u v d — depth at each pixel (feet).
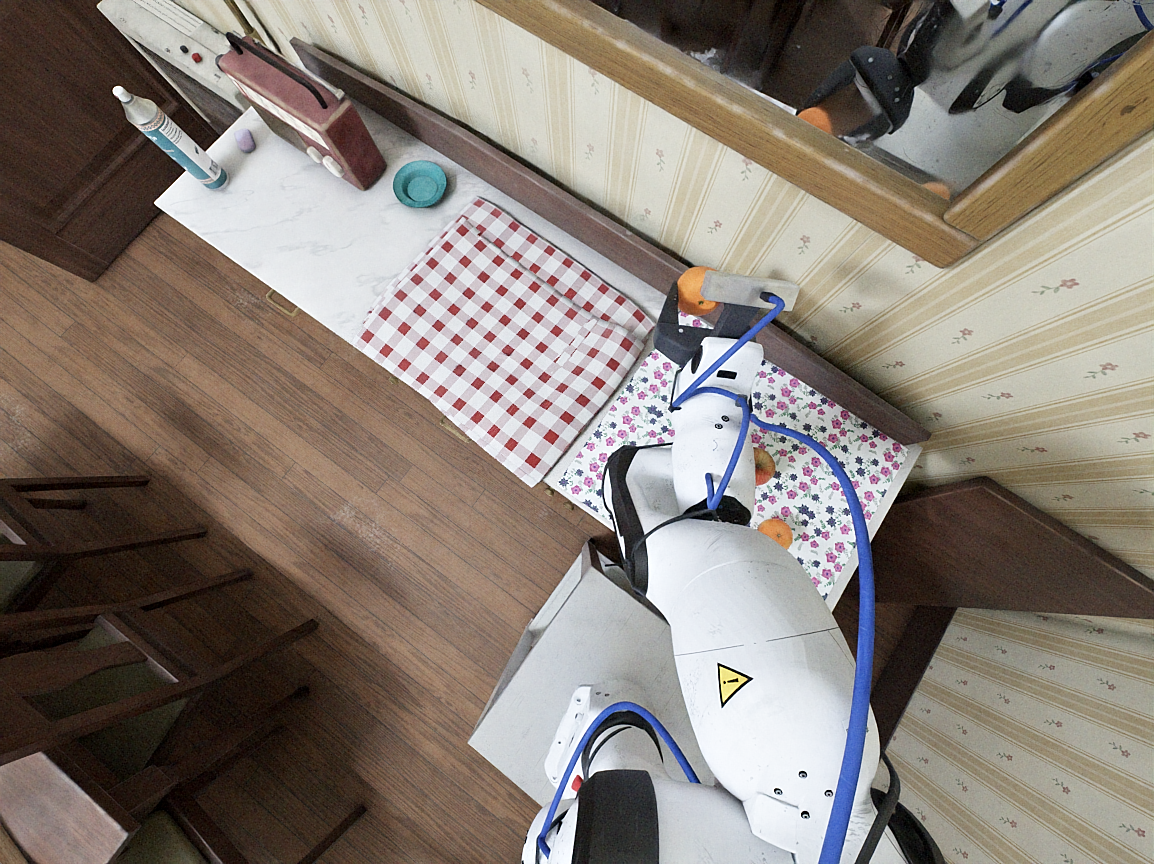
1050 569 3.025
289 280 3.030
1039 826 3.215
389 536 5.570
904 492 3.676
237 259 3.060
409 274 2.932
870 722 0.689
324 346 6.061
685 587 1.005
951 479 3.100
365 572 5.485
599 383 2.778
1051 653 3.825
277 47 3.708
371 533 5.576
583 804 0.722
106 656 3.483
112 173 5.746
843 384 2.646
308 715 5.172
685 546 1.109
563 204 2.821
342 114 2.686
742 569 0.935
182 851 3.581
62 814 2.808
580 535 5.576
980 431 2.518
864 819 0.684
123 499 5.654
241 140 3.201
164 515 5.616
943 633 4.868
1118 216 1.356
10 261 6.303
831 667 0.722
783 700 0.679
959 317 1.981
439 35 2.450
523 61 2.247
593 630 2.668
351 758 5.086
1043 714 3.608
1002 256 1.655
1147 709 3.088
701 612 0.888
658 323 1.858
